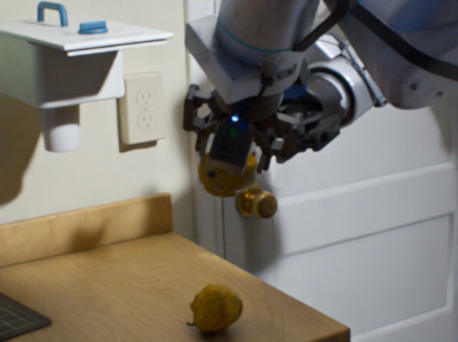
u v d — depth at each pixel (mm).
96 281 1560
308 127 1296
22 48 1406
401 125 2079
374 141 2049
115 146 1734
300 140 1246
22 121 1636
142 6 1707
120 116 1721
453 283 2244
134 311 1440
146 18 1715
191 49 1066
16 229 1631
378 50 932
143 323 1398
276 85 1055
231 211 1888
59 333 1371
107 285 1543
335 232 2030
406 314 2198
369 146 2045
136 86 1695
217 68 1027
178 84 1774
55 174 1685
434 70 914
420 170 2127
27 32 1393
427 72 922
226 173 1193
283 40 997
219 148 1091
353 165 2033
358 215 2053
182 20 1752
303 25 993
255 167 1215
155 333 1364
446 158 2166
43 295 1509
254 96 1082
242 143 1095
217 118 1165
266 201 1847
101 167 1728
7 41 1460
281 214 1950
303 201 1972
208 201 1839
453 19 901
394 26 922
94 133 1708
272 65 1026
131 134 1708
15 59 1440
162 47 1742
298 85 1297
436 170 2145
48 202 1689
